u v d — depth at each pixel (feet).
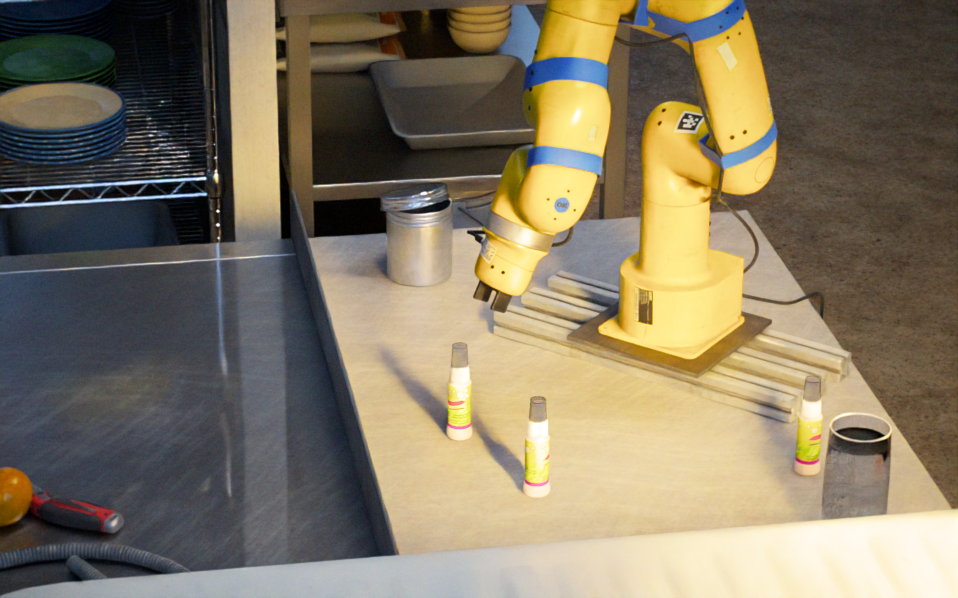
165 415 9.539
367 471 8.808
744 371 9.811
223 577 6.665
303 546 8.688
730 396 9.625
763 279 10.670
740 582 6.619
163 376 9.828
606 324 9.959
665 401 9.669
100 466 9.183
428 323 10.267
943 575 6.687
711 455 9.289
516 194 9.022
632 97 20.834
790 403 9.476
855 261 17.939
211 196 14.623
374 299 10.467
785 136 20.079
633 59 21.652
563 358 9.991
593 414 9.570
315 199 14.754
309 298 10.428
